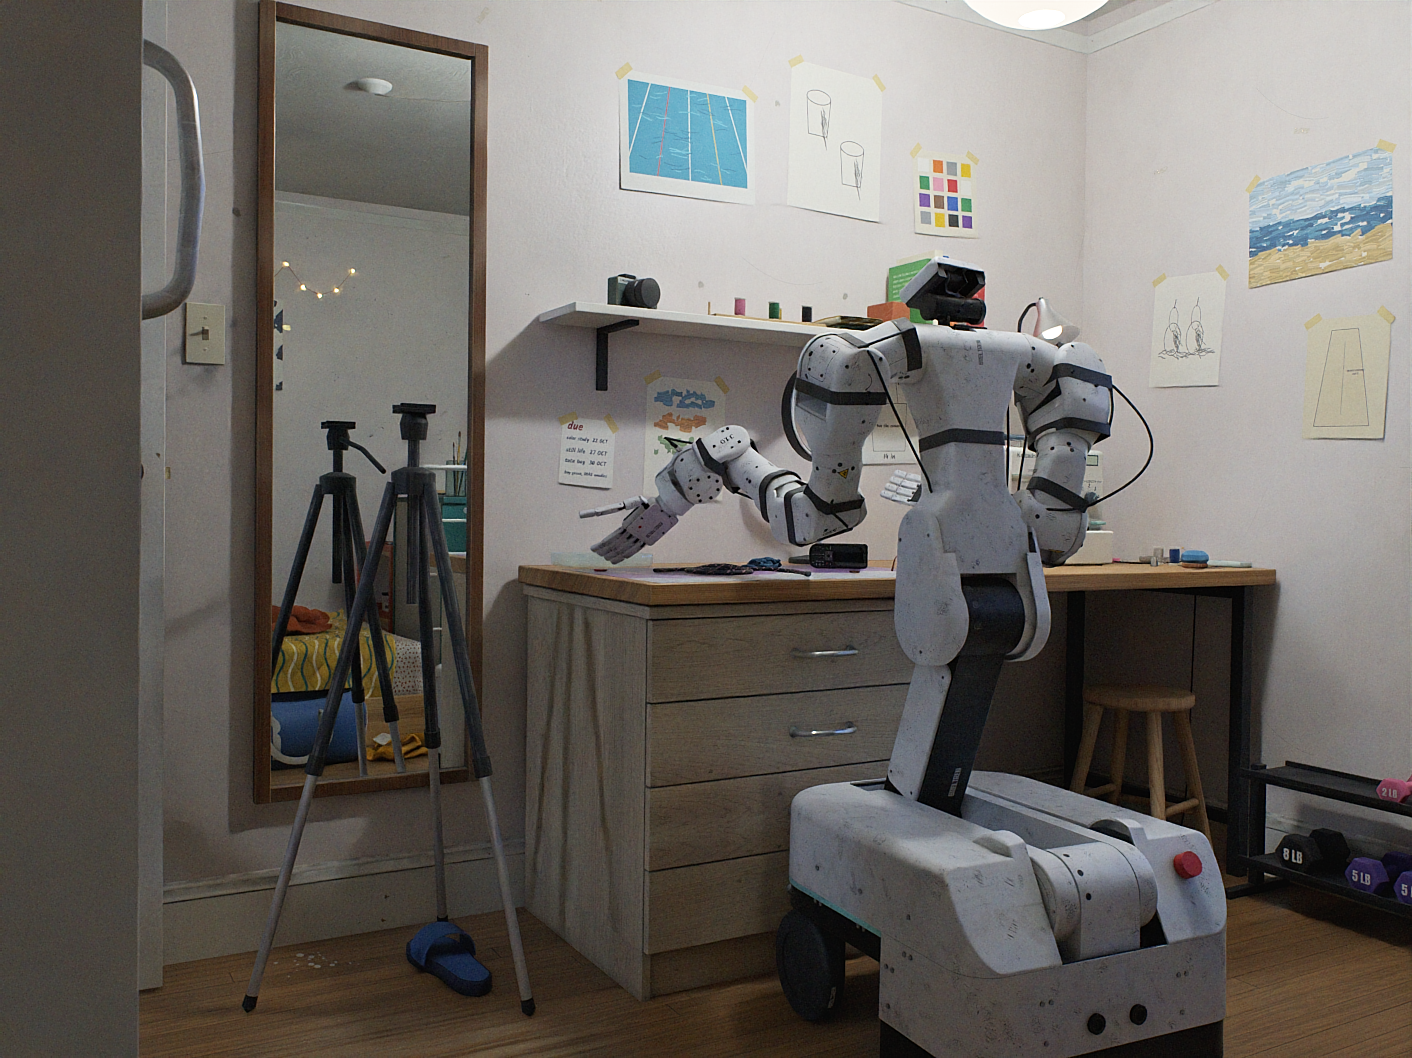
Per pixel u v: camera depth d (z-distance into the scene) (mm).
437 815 2420
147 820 2138
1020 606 2013
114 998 558
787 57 2952
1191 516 3152
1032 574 2027
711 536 2877
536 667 2578
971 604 1972
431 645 2321
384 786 2474
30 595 537
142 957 2139
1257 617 2984
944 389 2008
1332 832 2707
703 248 2848
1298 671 2889
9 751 534
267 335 2338
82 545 547
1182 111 3179
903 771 2131
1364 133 2750
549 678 2515
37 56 533
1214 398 3093
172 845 2301
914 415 2084
